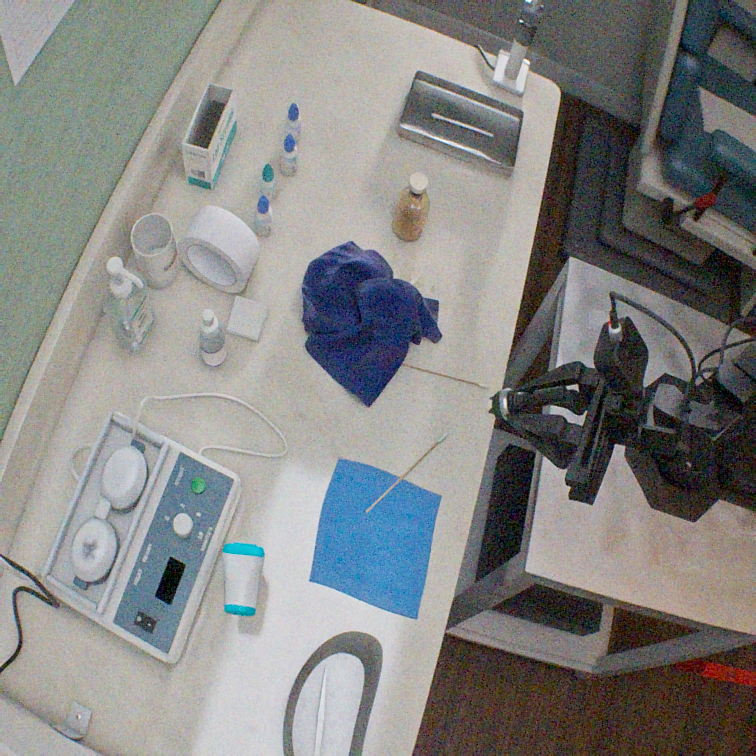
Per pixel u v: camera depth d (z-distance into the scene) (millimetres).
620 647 1799
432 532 917
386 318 983
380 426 956
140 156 932
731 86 1839
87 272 865
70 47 671
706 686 1785
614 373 586
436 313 1021
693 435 611
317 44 1169
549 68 2369
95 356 934
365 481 928
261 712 816
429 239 1063
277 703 822
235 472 910
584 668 1635
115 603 776
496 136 1144
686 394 602
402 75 1168
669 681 1780
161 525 813
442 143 1102
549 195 2254
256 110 1104
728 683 1793
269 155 1077
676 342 1141
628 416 626
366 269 985
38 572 829
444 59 1194
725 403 610
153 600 783
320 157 1088
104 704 789
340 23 1193
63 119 715
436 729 1676
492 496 1710
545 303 1272
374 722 829
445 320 1022
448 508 931
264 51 1149
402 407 969
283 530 894
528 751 1681
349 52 1171
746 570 1022
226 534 882
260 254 1018
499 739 1684
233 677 825
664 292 2123
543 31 2259
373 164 1096
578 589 987
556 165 2302
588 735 1709
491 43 2372
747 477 1016
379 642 826
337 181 1076
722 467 606
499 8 2247
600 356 584
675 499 1037
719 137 1493
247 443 924
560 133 2354
